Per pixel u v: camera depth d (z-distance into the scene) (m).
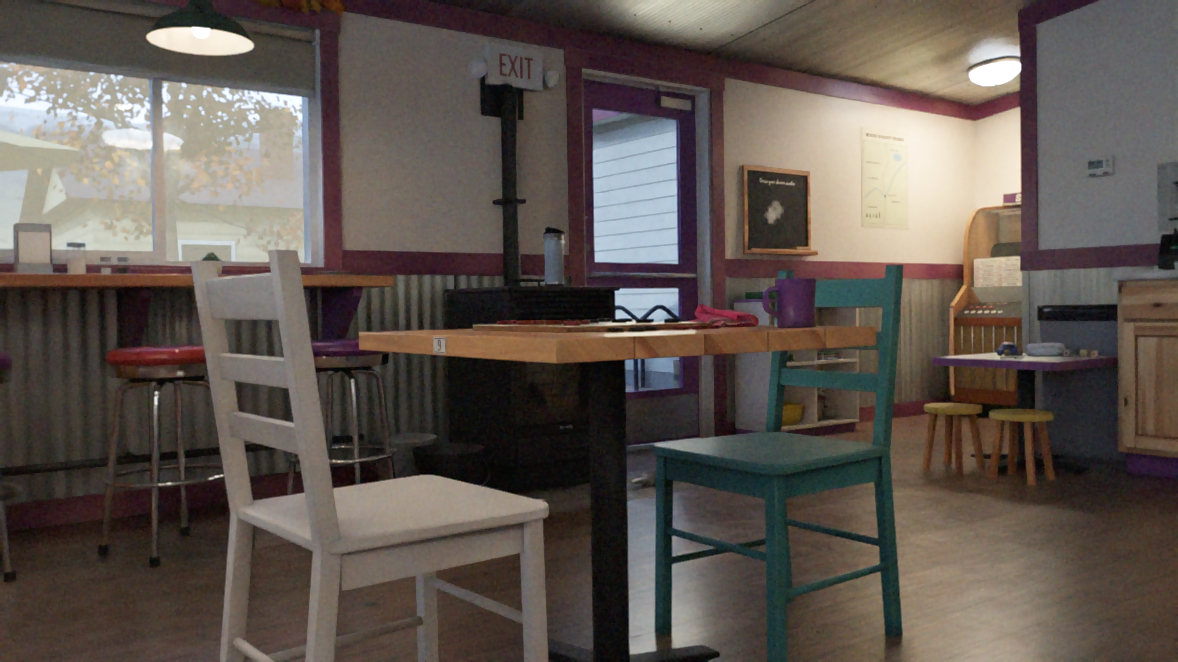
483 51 4.698
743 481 2.108
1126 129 4.846
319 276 3.759
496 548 1.609
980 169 7.115
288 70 4.163
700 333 1.626
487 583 2.775
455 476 3.598
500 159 4.765
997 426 4.256
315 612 1.403
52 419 3.627
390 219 4.424
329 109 4.234
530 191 4.868
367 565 1.458
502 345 1.579
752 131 5.789
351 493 1.771
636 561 2.989
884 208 6.521
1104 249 4.929
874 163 6.457
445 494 1.748
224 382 1.654
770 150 5.880
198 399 3.930
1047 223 5.188
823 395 6.121
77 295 3.664
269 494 4.092
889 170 6.551
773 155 5.895
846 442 2.321
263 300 1.448
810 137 6.091
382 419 3.701
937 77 6.373
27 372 3.575
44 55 3.622
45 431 3.605
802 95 6.045
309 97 4.210
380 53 4.392
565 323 1.818
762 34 5.327
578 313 4.205
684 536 2.267
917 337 6.744
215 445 3.971
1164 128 4.702
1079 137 5.038
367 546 1.444
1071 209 5.081
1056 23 5.124
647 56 5.287
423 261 4.503
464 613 2.506
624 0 4.714
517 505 1.642
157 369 3.044
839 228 6.258
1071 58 5.063
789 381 2.509
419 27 4.505
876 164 6.469
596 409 1.955
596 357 1.497
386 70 4.409
